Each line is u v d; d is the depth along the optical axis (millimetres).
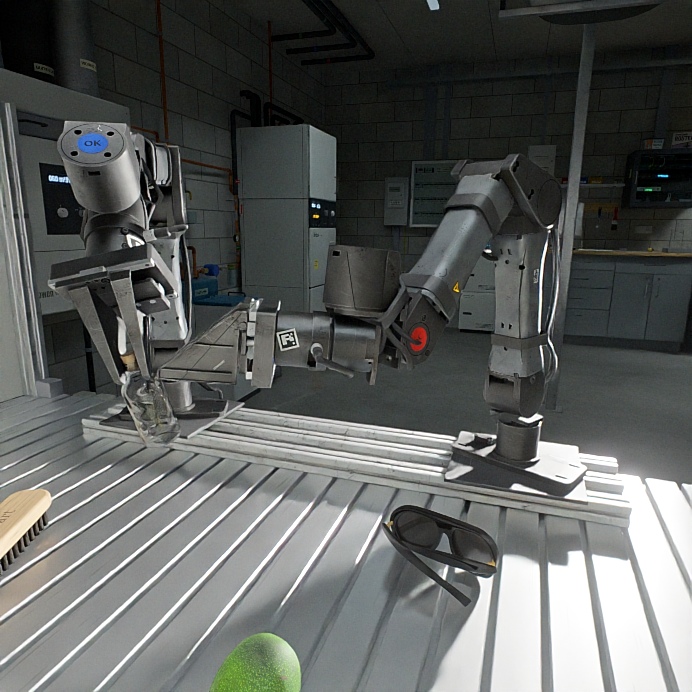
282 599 545
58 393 1181
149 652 476
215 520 690
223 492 763
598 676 456
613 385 3772
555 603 544
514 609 535
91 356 2748
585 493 698
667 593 561
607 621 520
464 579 580
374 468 786
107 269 495
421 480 765
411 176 5681
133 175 512
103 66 2788
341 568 596
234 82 4020
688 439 2808
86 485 779
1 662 464
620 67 4737
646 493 799
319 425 947
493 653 480
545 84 5100
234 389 3209
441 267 576
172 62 3315
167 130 3232
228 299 3253
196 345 488
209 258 3891
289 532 668
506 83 5207
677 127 4850
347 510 728
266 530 669
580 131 2854
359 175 5853
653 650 485
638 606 541
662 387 3737
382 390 3593
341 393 3518
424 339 578
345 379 3843
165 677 450
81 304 491
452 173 646
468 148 5444
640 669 463
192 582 570
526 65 5120
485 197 592
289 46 4856
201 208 3742
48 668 457
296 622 514
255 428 925
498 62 5189
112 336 517
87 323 496
